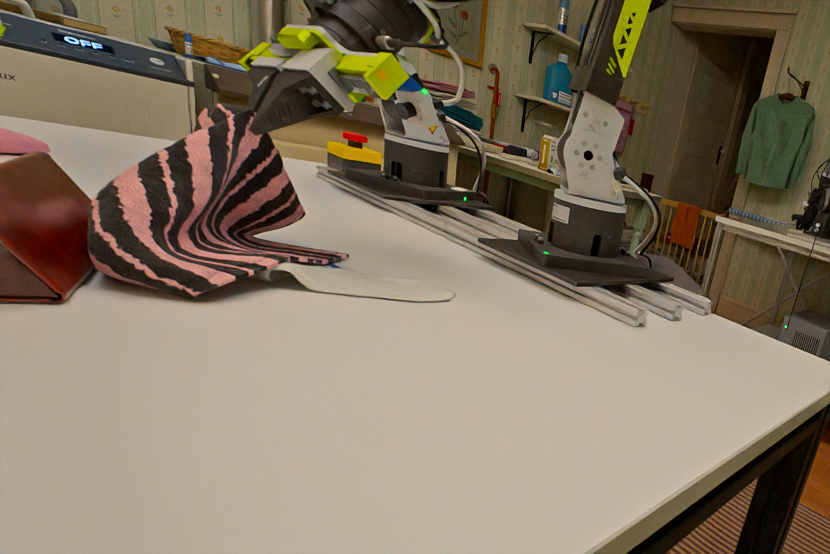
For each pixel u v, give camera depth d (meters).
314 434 0.250
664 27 3.846
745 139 3.405
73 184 0.390
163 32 1.847
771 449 0.452
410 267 0.539
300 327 0.351
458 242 0.687
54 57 1.207
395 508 0.217
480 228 0.774
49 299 0.304
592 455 0.289
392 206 0.776
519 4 2.861
